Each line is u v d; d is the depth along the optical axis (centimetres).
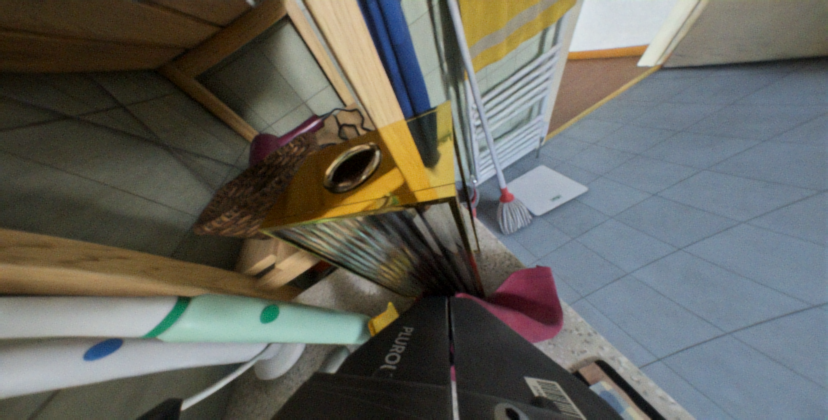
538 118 98.7
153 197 29.8
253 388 23.3
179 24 34.4
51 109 27.5
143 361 14.9
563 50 89.0
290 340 13.4
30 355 12.5
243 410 22.3
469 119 83.7
